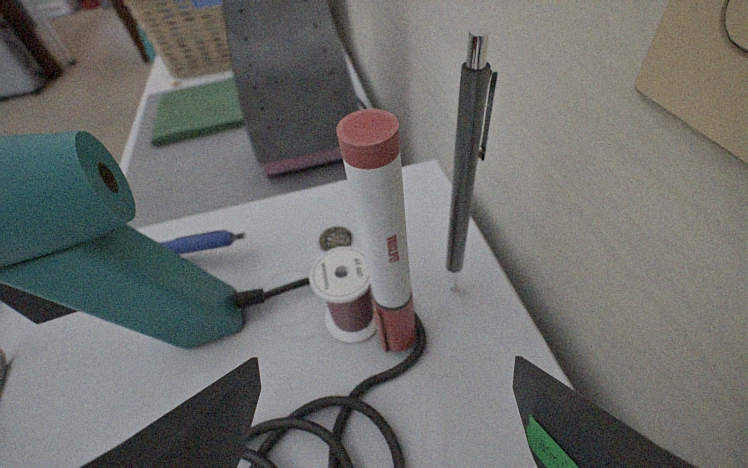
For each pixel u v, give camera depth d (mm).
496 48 218
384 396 188
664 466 61
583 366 210
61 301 158
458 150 148
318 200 287
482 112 136
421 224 262
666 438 161
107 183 151
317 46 342
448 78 299
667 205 132
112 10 3599
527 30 186
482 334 206
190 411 78
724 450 134
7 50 2302
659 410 161
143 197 444
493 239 290
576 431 73
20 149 124
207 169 470
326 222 271
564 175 185
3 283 145
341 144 105
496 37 215
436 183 289
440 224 261
